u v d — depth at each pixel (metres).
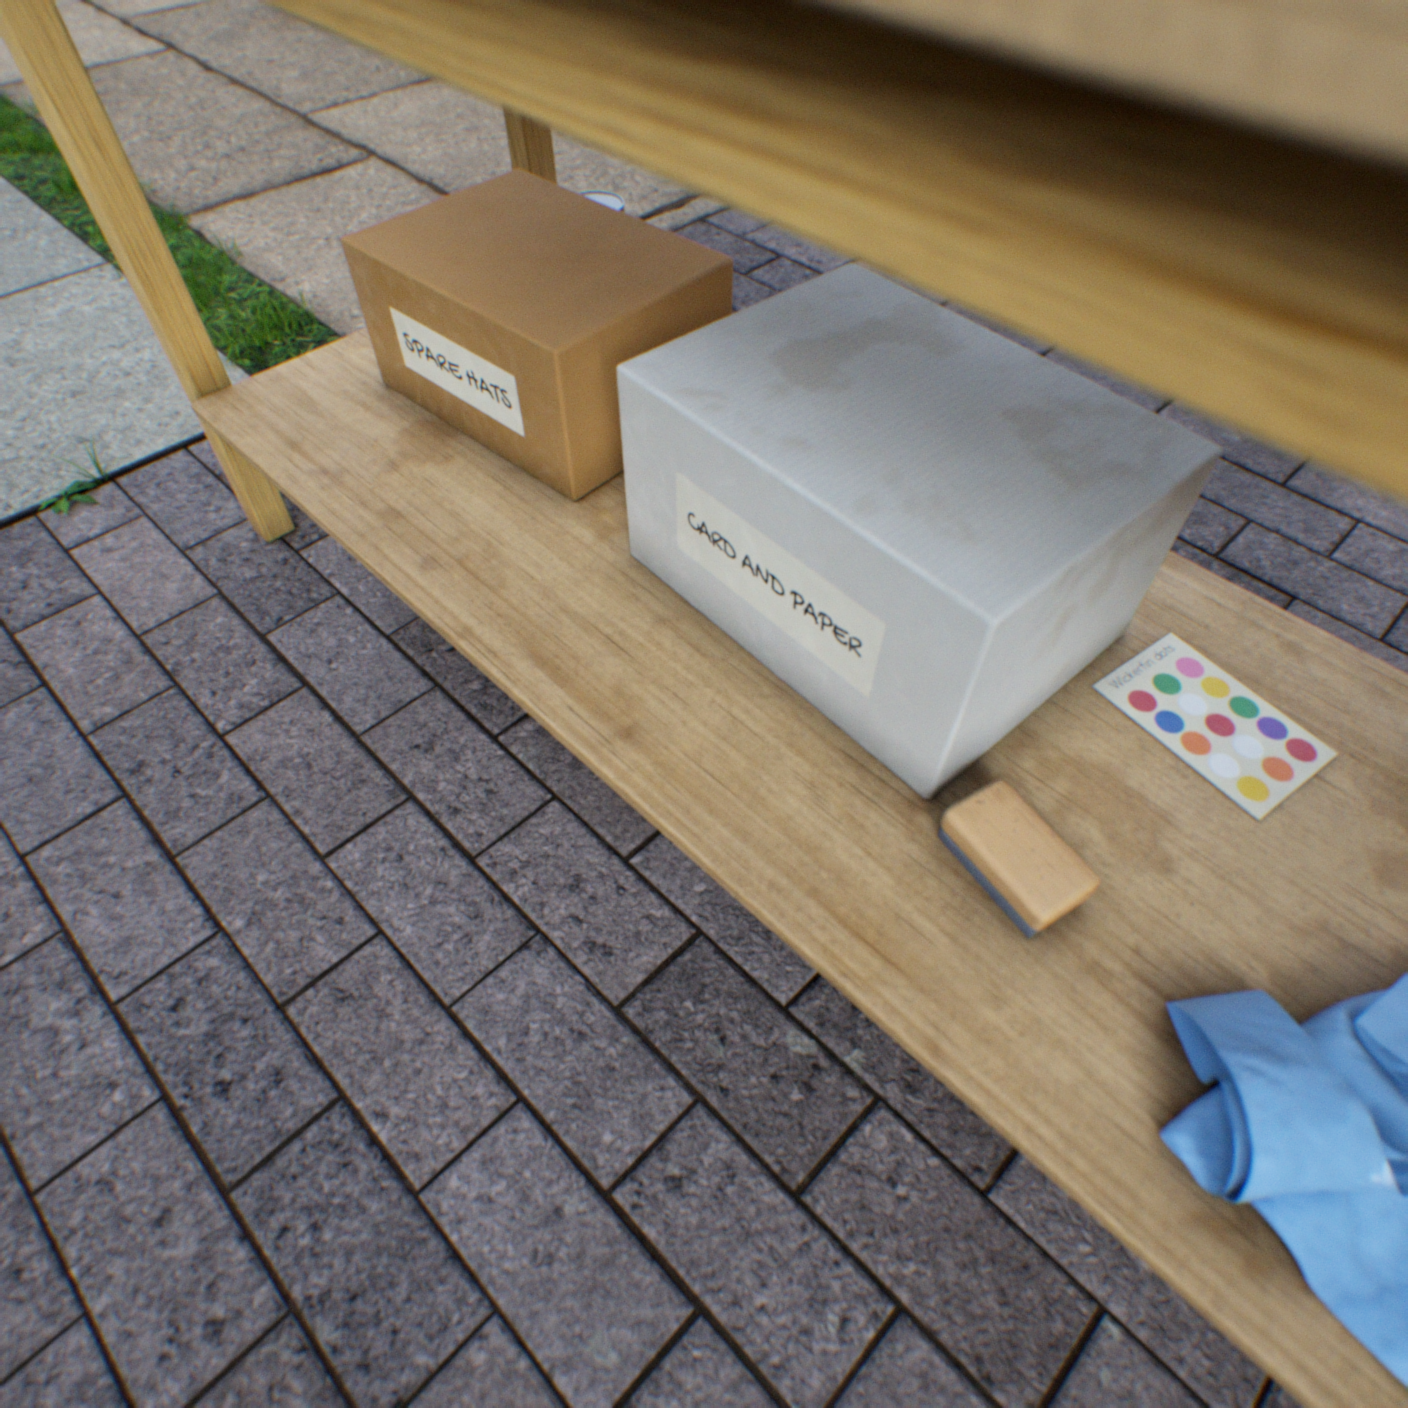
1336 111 0.120
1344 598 1.043
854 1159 0.671
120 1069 0.707
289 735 0.909
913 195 0.213
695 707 0.676
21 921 0.783
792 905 0.578
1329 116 0.121
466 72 0.303
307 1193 0.655
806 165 0.230
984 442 0.582
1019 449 0.578
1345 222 0.158
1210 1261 0.458
